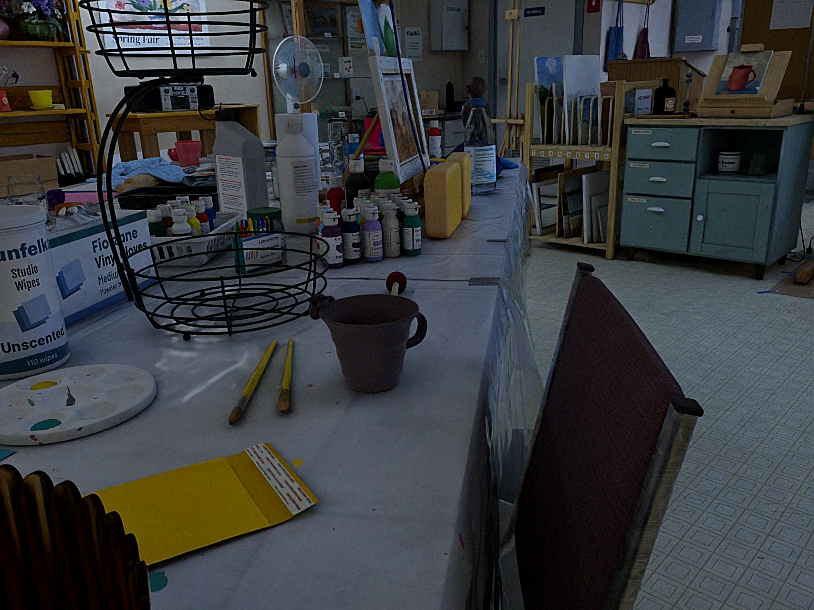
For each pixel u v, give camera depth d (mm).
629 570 520
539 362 2658
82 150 4192
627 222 3956
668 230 3809
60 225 1011
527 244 4450
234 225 1440
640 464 530
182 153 2894
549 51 5937
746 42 4357
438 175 1405
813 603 1433
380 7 1657
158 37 4359
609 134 3976
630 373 586
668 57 4471
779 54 3447
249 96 4932
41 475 254
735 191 3530
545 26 5906
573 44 5778
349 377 743
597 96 4027
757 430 2114
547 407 863
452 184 1459
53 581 267
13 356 800
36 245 796
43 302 811
